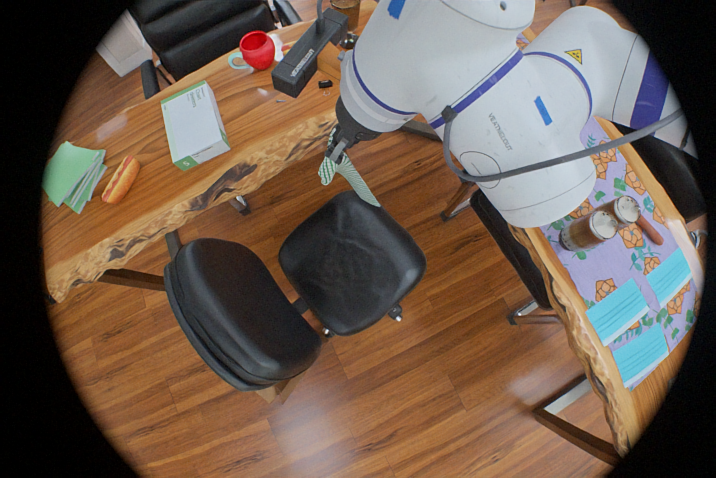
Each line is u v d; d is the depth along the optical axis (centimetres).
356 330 96.8
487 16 16.7
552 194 23.8
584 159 23.5
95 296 145.9
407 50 21.3
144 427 127.9
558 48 23.9
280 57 88.0
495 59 20.4
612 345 63.5
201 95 79.0
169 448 125.4
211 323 53.5
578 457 120.1
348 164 55.2
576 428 96.8
